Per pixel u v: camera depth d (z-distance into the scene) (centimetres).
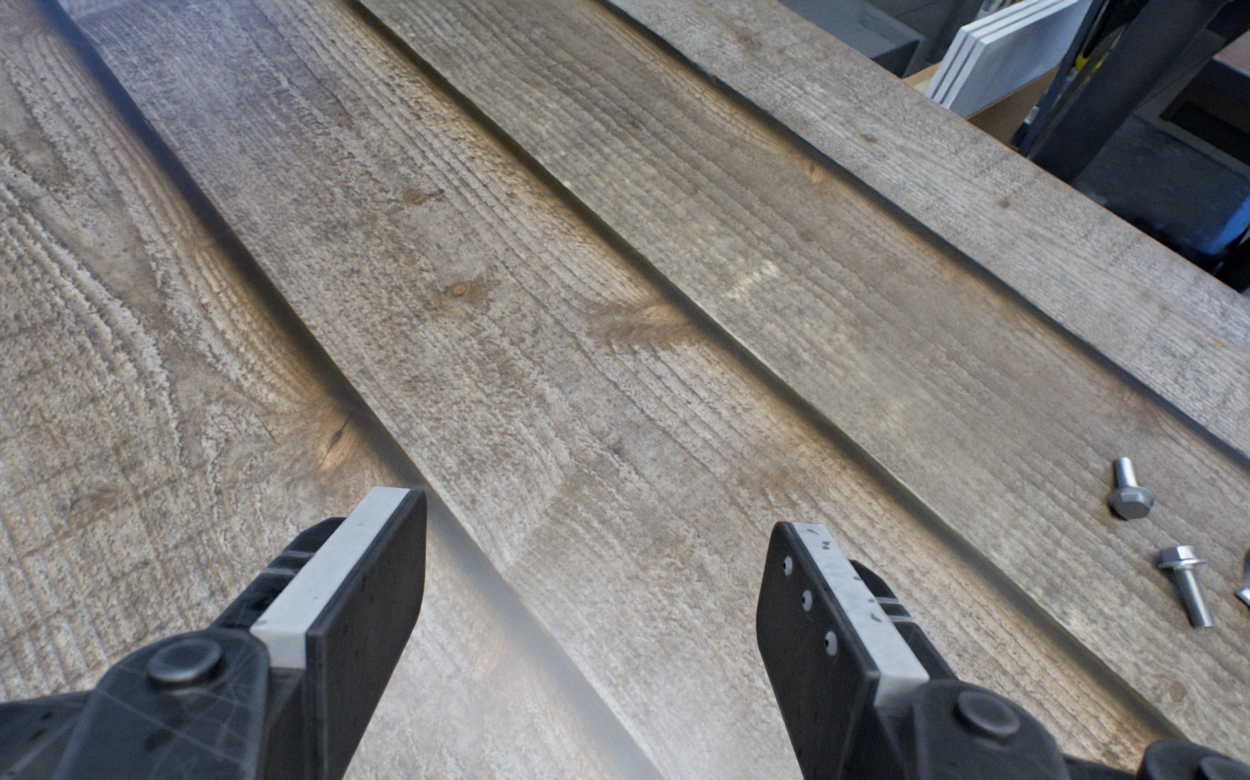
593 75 70.4
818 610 8.0
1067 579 44.3
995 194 69.4
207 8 66.4
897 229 63.4
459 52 69.0
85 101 56.0
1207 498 50.3
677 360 49.9
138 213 49.9
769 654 9.7
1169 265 67.0
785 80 76.1
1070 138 80.5
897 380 52.2
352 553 7.6
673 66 74.0
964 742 5.6
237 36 64.5
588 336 49.9
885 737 6.3
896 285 58.7
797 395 49.8
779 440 47.1
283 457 40.6
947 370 53.7
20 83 56.0
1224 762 5.5
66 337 43.0
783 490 44.8
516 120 63.8
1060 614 42.8
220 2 67.4
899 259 60.8
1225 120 234.9
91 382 41.5
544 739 34.1
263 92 60.3
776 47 80.3
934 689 6.2
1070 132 80.2
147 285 46.3
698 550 41.4
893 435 49.0
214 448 40.3
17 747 5.1
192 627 34.5
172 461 39.4
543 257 53.9
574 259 54.3
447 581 37.9
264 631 6.1
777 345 52.3
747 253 58.0
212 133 56.1
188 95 58.4
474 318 49.1
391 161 57.6
